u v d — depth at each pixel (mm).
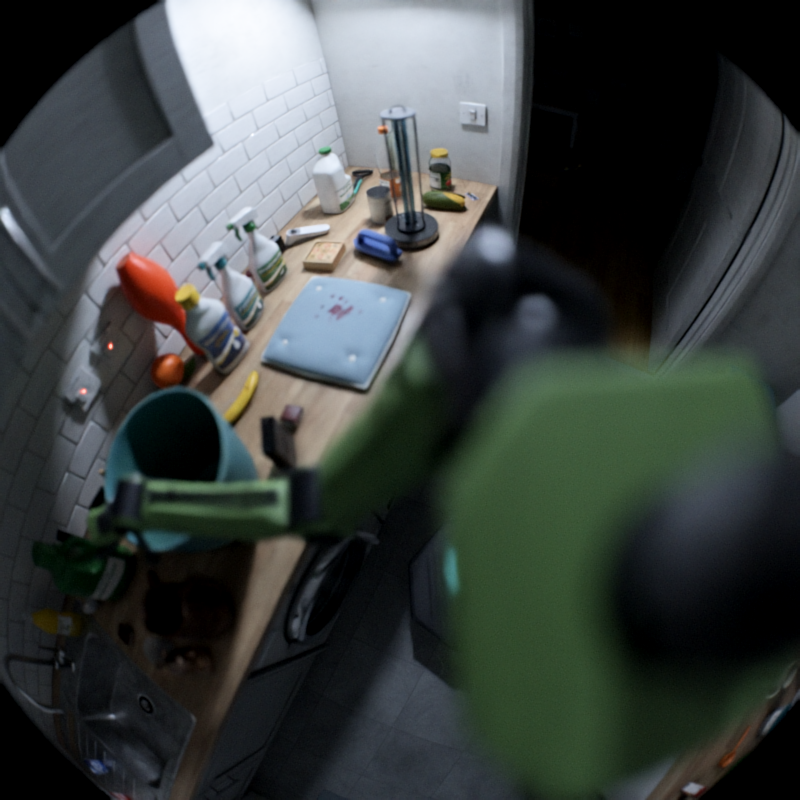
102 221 352
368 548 1510
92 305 628
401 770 1100
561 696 90
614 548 106
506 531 128
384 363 879
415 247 1032
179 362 868
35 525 571
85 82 161
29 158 169
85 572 548
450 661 1333
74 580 518
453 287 208
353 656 1373
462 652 127
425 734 1185
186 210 772
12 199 180
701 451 117
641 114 3250
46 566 453
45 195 239
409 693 1282
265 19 540
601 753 74
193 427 733
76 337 614
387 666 1345
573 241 2276
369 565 1545
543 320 176
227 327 834
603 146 3017
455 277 210
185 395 634
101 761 398
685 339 1402
